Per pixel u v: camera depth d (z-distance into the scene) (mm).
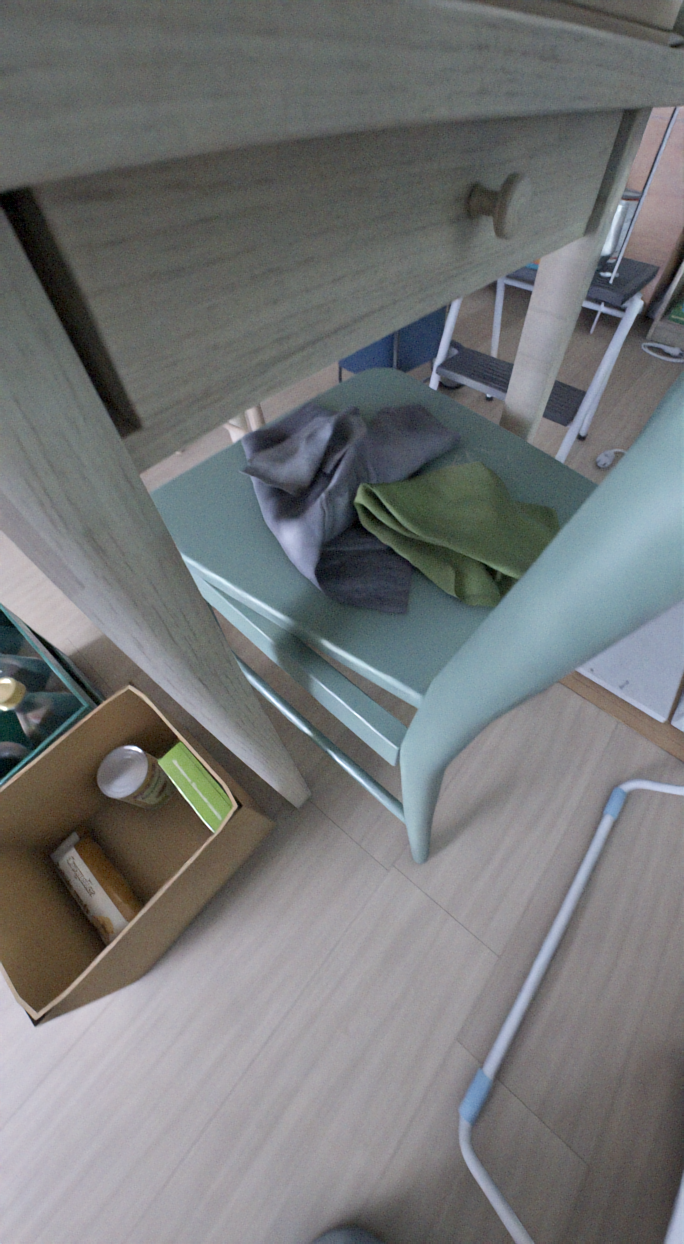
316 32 79
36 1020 358
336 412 469
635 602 79
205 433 166
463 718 165
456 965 539
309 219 143
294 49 78
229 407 168
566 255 370
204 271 126
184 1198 412
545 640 101
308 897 585
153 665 201
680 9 219
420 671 297
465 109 120
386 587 336
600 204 330
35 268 113
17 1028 489
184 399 146
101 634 830
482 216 220
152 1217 403
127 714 579
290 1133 444
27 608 864
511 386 496
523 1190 418
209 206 116
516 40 120
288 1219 405
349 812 653
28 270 89
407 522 353
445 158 176
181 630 204
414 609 327
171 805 649
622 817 645
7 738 665
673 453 60
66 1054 477
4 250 84
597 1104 458
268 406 1306
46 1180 415
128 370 125
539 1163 430
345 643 310
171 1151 433
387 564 349
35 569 926
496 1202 369
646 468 65
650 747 709
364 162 147
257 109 79
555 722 737
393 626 318
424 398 502
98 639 824
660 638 813
